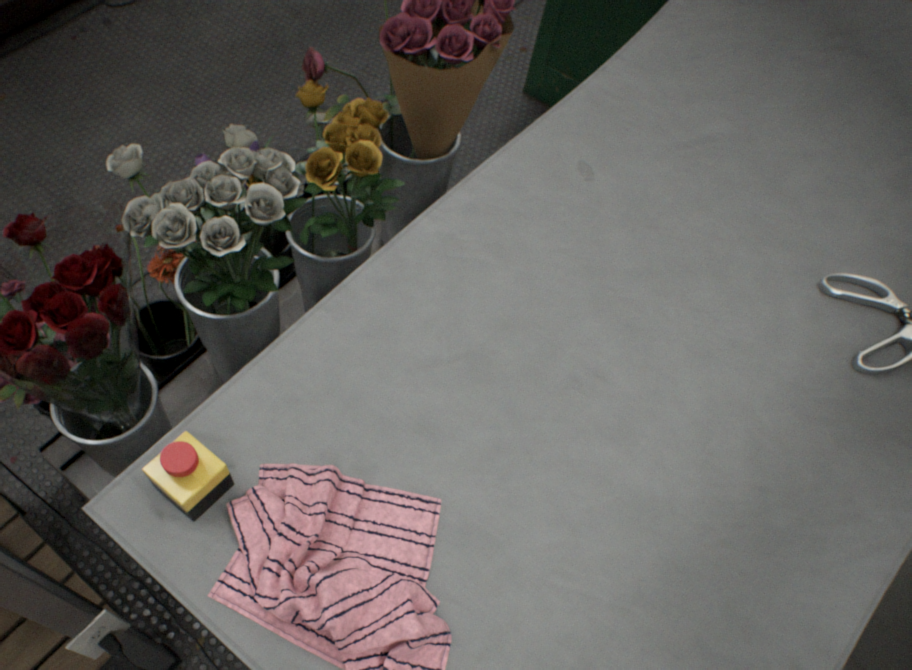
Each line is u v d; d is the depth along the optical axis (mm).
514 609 683
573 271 869
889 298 851
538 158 958
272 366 799
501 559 705
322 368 799
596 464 754
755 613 686
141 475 737
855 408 793
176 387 1285
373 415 774
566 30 1997
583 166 954
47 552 1394
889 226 913
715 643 673
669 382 801
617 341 824
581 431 771
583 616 682
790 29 1073
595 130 989
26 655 1306
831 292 859
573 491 739
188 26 2364
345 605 637
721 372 809
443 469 747
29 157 2072
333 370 798
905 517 734
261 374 794
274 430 763
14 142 2099
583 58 2020
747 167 964
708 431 774
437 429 768
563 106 1011
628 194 933
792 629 679
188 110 2172
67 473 1206
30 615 819
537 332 827
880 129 984
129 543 704
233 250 840
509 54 2342
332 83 2241
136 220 827
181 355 1340
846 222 919
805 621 683
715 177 954
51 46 2290
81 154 2079
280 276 1480
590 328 831
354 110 962
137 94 2205
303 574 640
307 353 808
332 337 818
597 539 717
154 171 2047
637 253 886
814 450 768
